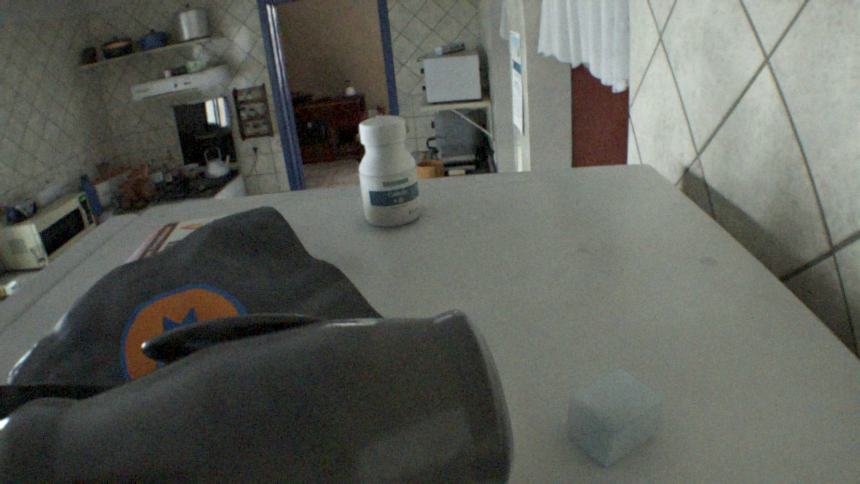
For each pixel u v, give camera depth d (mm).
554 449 220
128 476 141
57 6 3165
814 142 315
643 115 660
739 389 234
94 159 3676
